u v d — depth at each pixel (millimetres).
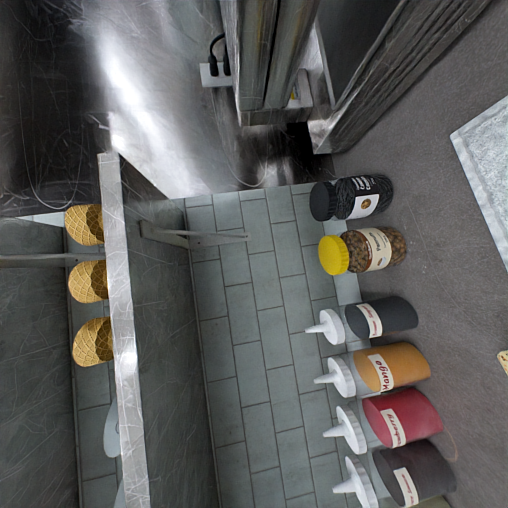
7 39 453
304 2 172
